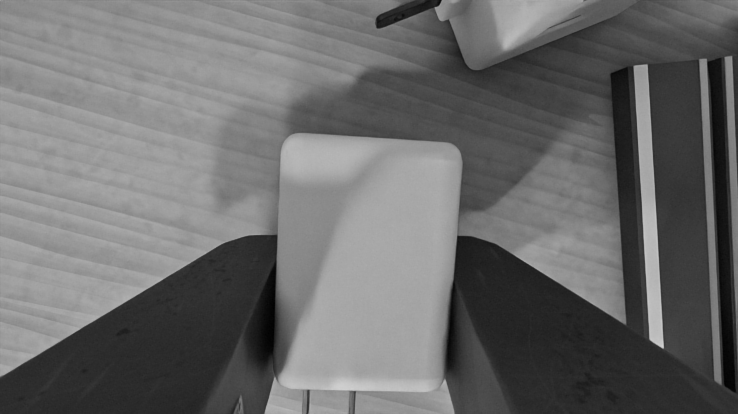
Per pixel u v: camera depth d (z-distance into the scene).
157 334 0.063
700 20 0.128
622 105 0.123
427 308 0.078
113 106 0.118
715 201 0.124
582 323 0.068
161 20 0.117
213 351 0.059
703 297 0.125
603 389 0.054
